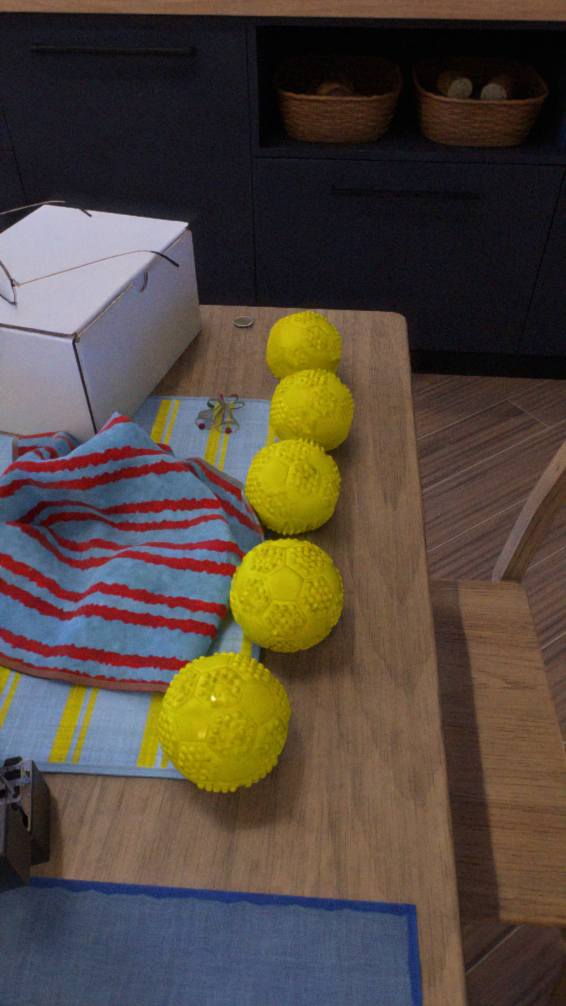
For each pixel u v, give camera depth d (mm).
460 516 1569
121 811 361
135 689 401
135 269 564
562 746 693
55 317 505
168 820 358
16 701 404
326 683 416
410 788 370
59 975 309
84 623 423
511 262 1685
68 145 1569
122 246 597
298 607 388
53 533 487
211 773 328
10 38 1430
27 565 457
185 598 436
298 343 585
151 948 316
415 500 529
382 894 333
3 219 1701
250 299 1803
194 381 642
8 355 518
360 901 330
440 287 1743
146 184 1617
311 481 459
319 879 338
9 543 461
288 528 472
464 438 1770
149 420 596
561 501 766
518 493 1624
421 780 373
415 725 396
